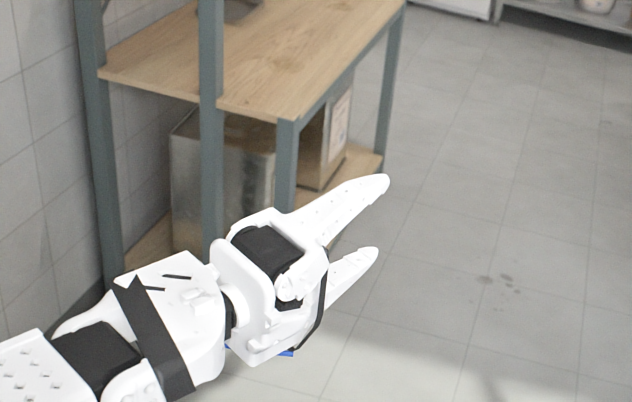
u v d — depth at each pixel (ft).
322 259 1.252
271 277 1.209
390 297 6.876
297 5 6.555
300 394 5.756
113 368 1.048
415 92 10.485
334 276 1.421
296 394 5.749
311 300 1.364
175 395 1.093
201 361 1.118
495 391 6.192
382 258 7.318
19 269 4.953
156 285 1.191
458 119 10.077
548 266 7.766
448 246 7.697
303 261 1.219
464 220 8.142
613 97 11.780
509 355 6.572
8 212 4.700
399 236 7.666
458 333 6.669
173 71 5.118
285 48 5.784
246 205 5.934
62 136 5.043
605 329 7.126
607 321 7.230
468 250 7.711
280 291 1.209
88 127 5.178
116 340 1.087
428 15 13.095
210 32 4.664
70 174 5.242
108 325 1.113
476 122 10.112
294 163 5.154
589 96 11.619
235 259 1.202
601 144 10.338
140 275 1.193
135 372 1.049
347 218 1.319
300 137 7.118
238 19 6.027
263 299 1.186
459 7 12.999
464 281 7.285
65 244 5.399
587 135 10.479
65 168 5.167
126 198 6.079
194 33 5.673
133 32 5.566
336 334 6.354
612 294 7.597
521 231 8.192
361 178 1.355
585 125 10.733
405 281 7.105
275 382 5.802
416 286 7.078
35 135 4.767
